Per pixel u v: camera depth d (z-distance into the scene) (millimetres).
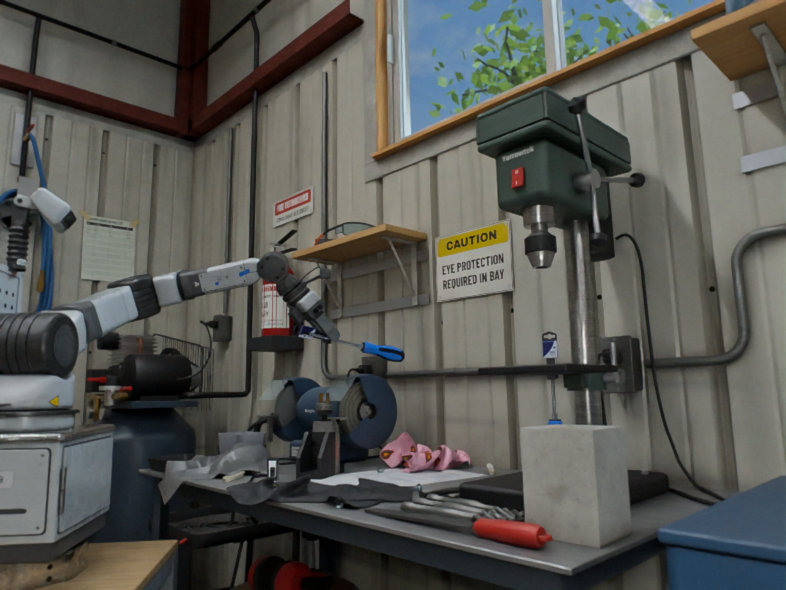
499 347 1432
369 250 1756
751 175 1065
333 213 1995
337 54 2064
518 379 1383
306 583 1336
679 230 1147
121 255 2573
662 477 1006
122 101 2606
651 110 1213
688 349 1113
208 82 2864
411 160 1723
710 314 1107
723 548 536
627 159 1161
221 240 2565
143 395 2073
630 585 1145
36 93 2403
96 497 1032
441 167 1637
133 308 1280
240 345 2351
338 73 2048
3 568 879
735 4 941
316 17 2214
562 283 1324
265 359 2203
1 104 2325
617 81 1271
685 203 1144
